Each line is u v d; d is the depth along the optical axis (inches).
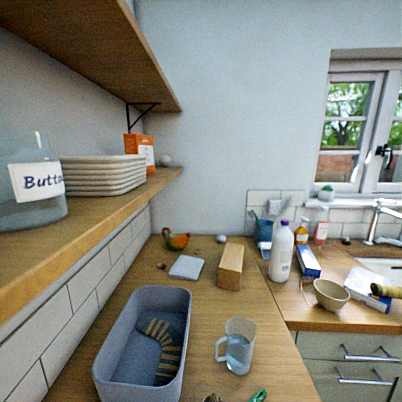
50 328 15.92
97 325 21.86
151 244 40.90
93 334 20.78
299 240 39.61
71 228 8.03
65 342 17.68
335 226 43.31
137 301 22.51
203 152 40.90
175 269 31.14
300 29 34.49
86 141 21.08
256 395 15.27
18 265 5.42
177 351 18.52
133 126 34.85
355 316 22.99
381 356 24.05
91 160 12.55
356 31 34.15
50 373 15.98
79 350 19.11
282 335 20.63
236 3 33.98
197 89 37.84
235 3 33.99
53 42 13.95
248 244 40.99
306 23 34.22
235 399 15.31
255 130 39.25
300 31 34.56
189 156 41.27
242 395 15.56
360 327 22.14
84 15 11.19
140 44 14.23
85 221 8.83
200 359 18.26
